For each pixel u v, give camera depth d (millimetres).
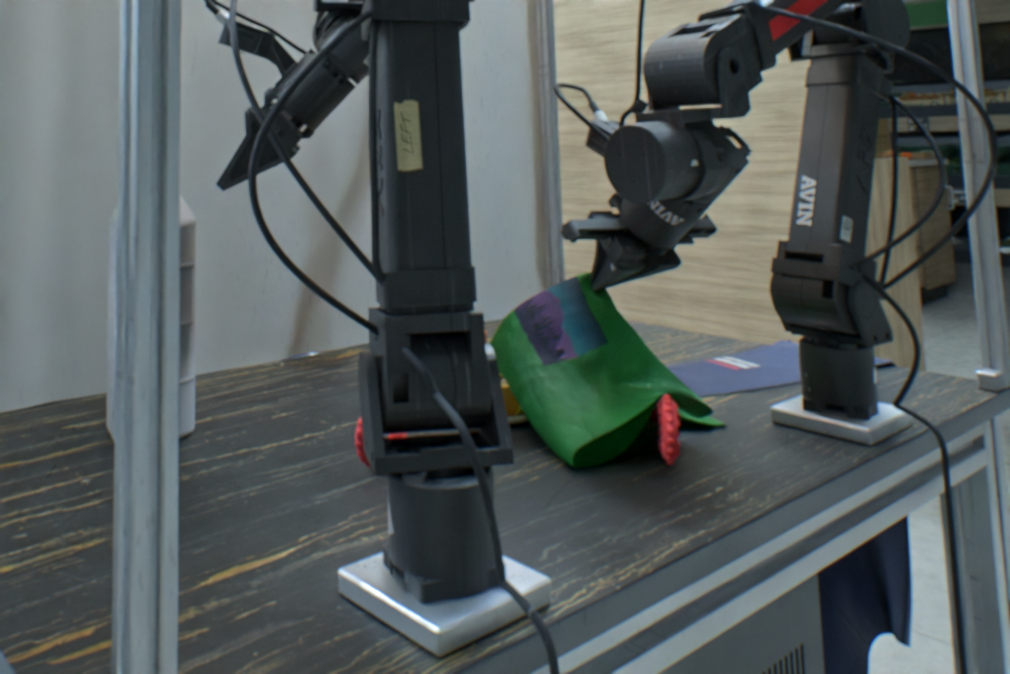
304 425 833
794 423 801
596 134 831
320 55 525
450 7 557
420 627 462
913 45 7650
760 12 760
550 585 503
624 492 661
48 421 858
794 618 848
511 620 483
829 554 687
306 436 801
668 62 736
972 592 902
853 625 1038
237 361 1054
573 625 494
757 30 754
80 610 505
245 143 819
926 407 855
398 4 550
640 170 691
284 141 802
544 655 478
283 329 1098
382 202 554
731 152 727
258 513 635
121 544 359
